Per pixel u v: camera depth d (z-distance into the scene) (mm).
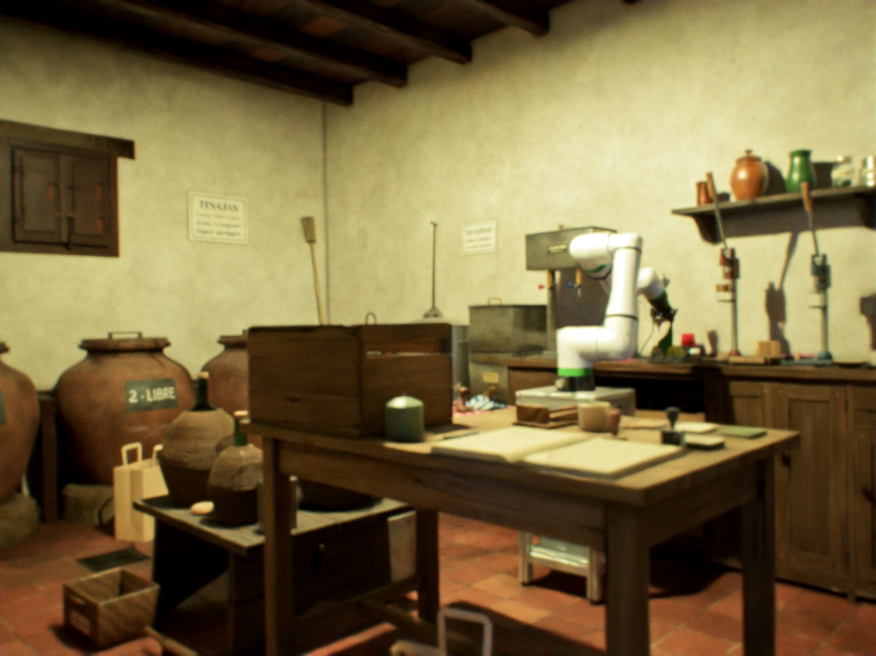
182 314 4963
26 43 4277
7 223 4192
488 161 4604
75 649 2361
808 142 3254
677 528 1413
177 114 4946
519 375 3722
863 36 3087
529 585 2857
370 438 1751
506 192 4503
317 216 5772
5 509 3532
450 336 1989
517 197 4442
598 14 4012
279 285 5518
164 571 2673
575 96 4131
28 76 4284
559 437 1590
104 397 3856
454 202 4819
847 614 2529
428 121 4979
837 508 2670
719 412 2980
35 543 3537
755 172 3243
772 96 3361
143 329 4769
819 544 2722
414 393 1887
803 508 2761
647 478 1260
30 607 2723
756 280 3431
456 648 2000
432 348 2034
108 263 4609
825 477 2704
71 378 3920
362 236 5504
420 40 4360
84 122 4509
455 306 4832
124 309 4680
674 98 3705
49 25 4024
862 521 2611
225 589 2883
